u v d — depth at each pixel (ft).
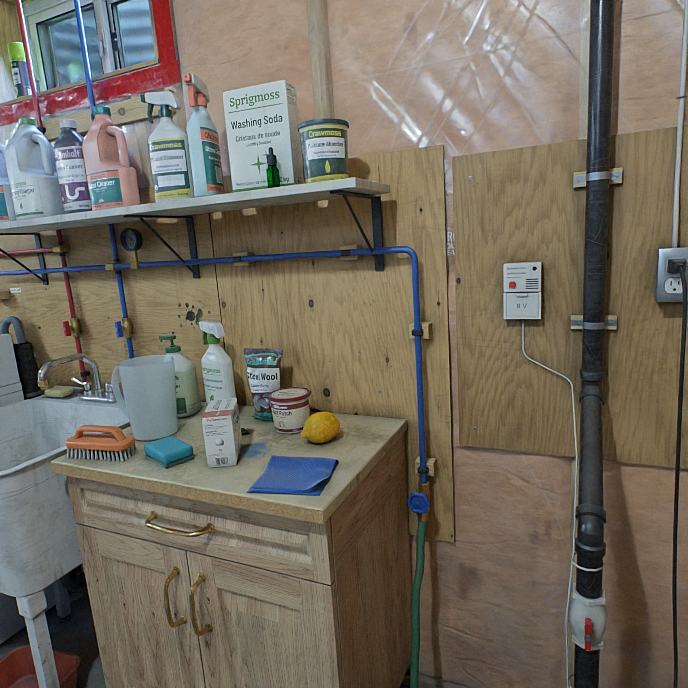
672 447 3.596
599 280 3.416
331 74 4.226
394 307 4.245
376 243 4.177
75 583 5.379
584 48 3.360
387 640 4.159
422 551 4.222
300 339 4.691
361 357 4.469
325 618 3.267
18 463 5.755
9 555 4.019
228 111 3.870
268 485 3.304
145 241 5.222
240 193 3.681
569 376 3.784
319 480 3.292
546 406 3.898
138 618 4.095
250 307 4.849
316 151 3.536
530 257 3.725
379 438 4.007
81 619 6.312
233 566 3.517
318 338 4.610
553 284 3.698
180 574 3.765
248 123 3.835
